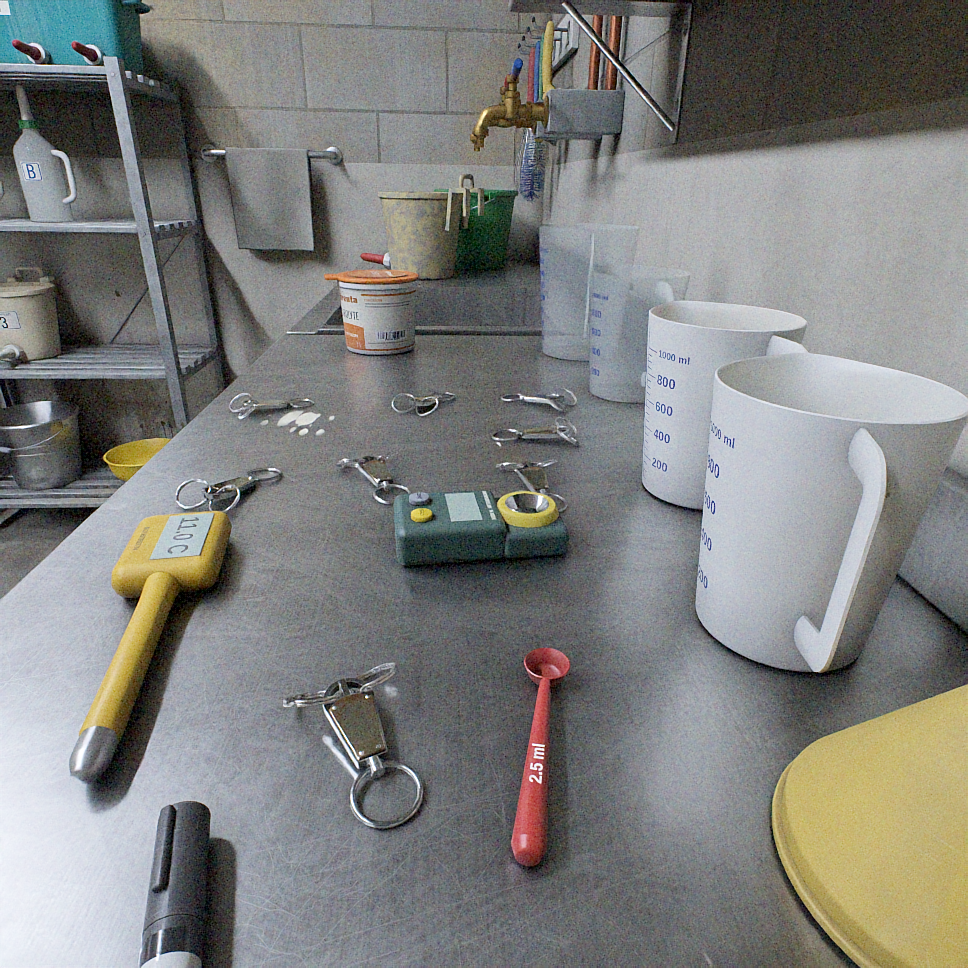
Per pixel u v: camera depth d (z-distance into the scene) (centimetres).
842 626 28.1
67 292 225.1
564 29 162.6
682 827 27.2
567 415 75.5
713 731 32.0
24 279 222.5
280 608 40.6
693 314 57.5
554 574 44.6
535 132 137.5
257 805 27.8
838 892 22.9
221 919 23.5
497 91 206.8
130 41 178.2
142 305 228.3
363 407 76.9
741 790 28.9
